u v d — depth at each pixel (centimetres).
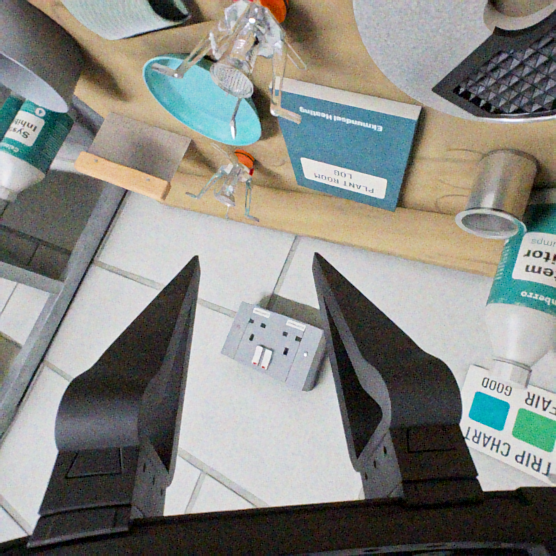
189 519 9.1
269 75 40.5
